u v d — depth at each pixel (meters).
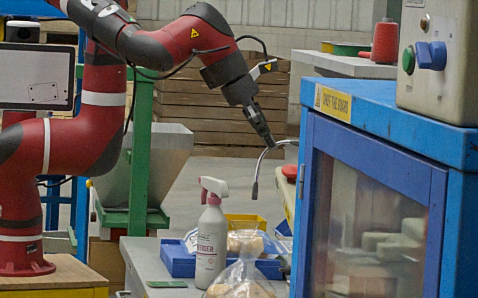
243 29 15.382
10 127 3.310
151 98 4.047
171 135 4.207
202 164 12.598
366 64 3.344
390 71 3.294
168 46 2.928
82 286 3.353
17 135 3.285
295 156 13.648
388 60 3.357
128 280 3.801
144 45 2.934
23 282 3.300
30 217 3.389
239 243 3.545
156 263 3.632
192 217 9.658
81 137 3.309
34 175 3.336
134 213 4.080
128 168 4.233
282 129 13.290
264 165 12.794
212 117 13.162
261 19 15.463
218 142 13.201
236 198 10.662
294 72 15.538
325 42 3.871
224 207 10.186
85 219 6.065
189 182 11.384
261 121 2.988
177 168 4.255
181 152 4.224
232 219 4.006
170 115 13.092
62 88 3.396
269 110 13.246
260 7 15.444
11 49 3.357
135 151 4.059
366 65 3.294
